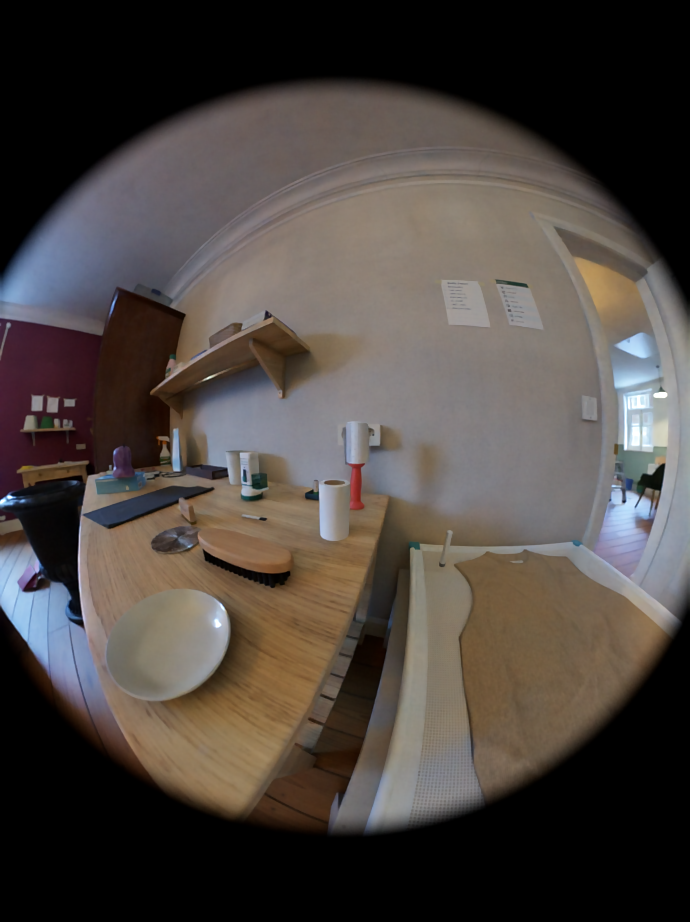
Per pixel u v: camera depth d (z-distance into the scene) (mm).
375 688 360
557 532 347
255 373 720
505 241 267
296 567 218
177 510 349
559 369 310
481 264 343
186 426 988
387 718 114
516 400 392
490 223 261
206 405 877
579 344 252
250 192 406
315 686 70
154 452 1000
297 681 73
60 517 252
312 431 642
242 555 178
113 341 562
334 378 595
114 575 109
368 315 528
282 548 202
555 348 303
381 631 604
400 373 517
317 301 587
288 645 105
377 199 402
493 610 210
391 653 250
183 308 1029
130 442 816
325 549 266
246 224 646
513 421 404
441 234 364
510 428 410
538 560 292
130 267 554
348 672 439
